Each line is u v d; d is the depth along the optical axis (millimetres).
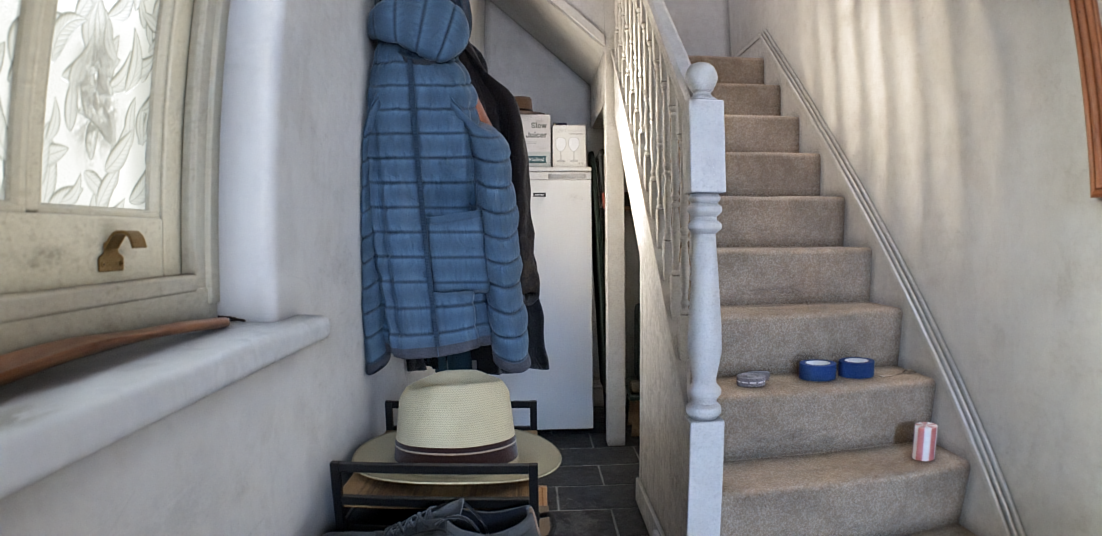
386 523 1120
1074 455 1262
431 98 1173
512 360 1195
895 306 2150
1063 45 1285
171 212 664
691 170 1592
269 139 742
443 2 1146
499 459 990
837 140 2666
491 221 1173
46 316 415
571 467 2998
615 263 3294
